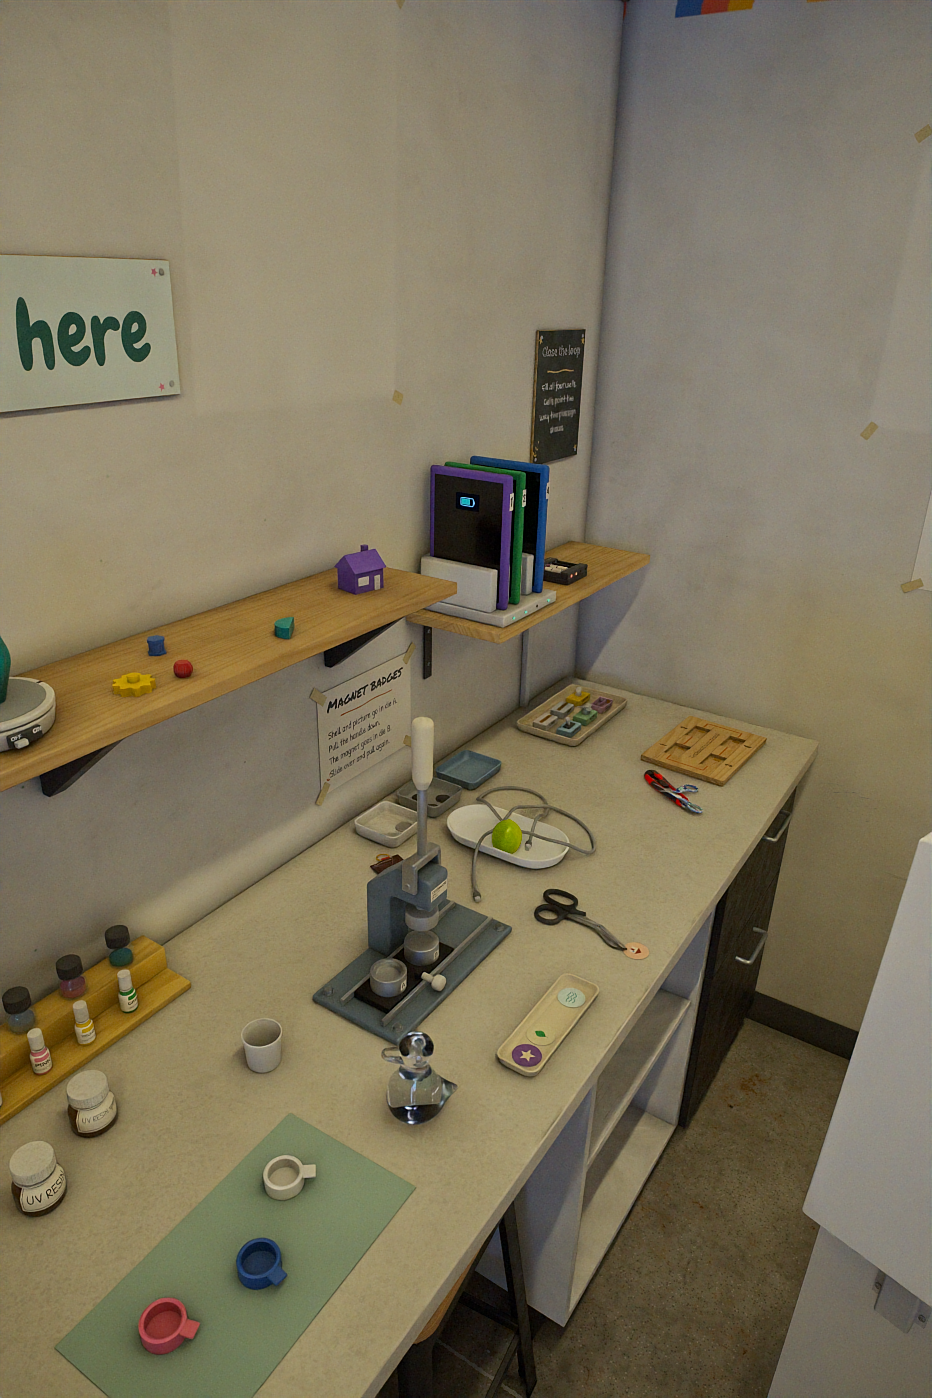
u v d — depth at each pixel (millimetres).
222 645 1186
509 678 2159
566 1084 1170
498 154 1620
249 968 1356
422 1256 953
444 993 1303
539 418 1963
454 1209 1004
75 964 1204
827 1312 1191
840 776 2151
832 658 2069
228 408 1256
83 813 1219
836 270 1802
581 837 1706
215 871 1467
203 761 1384
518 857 1590
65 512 1087
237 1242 960
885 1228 1018
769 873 2144
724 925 1845
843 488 1934
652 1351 1708
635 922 1478
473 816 1746
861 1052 1003
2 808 1114
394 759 1829
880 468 1881
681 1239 1921
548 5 1632
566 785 1885
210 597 1315
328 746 1634
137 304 1089
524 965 1378
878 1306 1095
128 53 1003
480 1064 1198
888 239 1734
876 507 1910
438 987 1288
